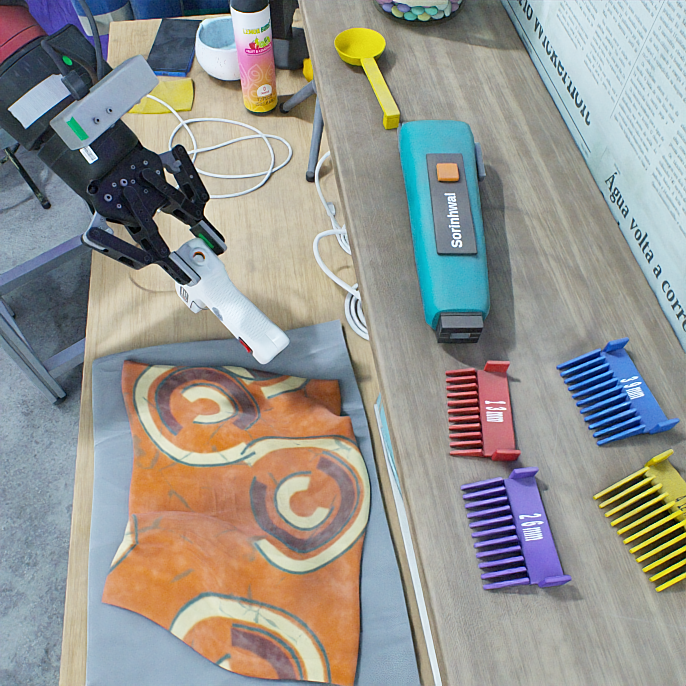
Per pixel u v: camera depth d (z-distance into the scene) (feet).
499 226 1.240
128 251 1.772
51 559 4.496
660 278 1.145
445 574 0.883
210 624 1.841
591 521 0.926
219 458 2.126
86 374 2.345
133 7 4.256
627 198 1.217
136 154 1.818
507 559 0.875
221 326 2.470
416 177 1.170
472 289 1.039
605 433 0.996
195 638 1.815
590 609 0.861
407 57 1.536
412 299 1.140
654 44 1.070
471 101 1.448
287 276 2.609
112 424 2.206
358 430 2.207
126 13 4.288
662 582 0.881
